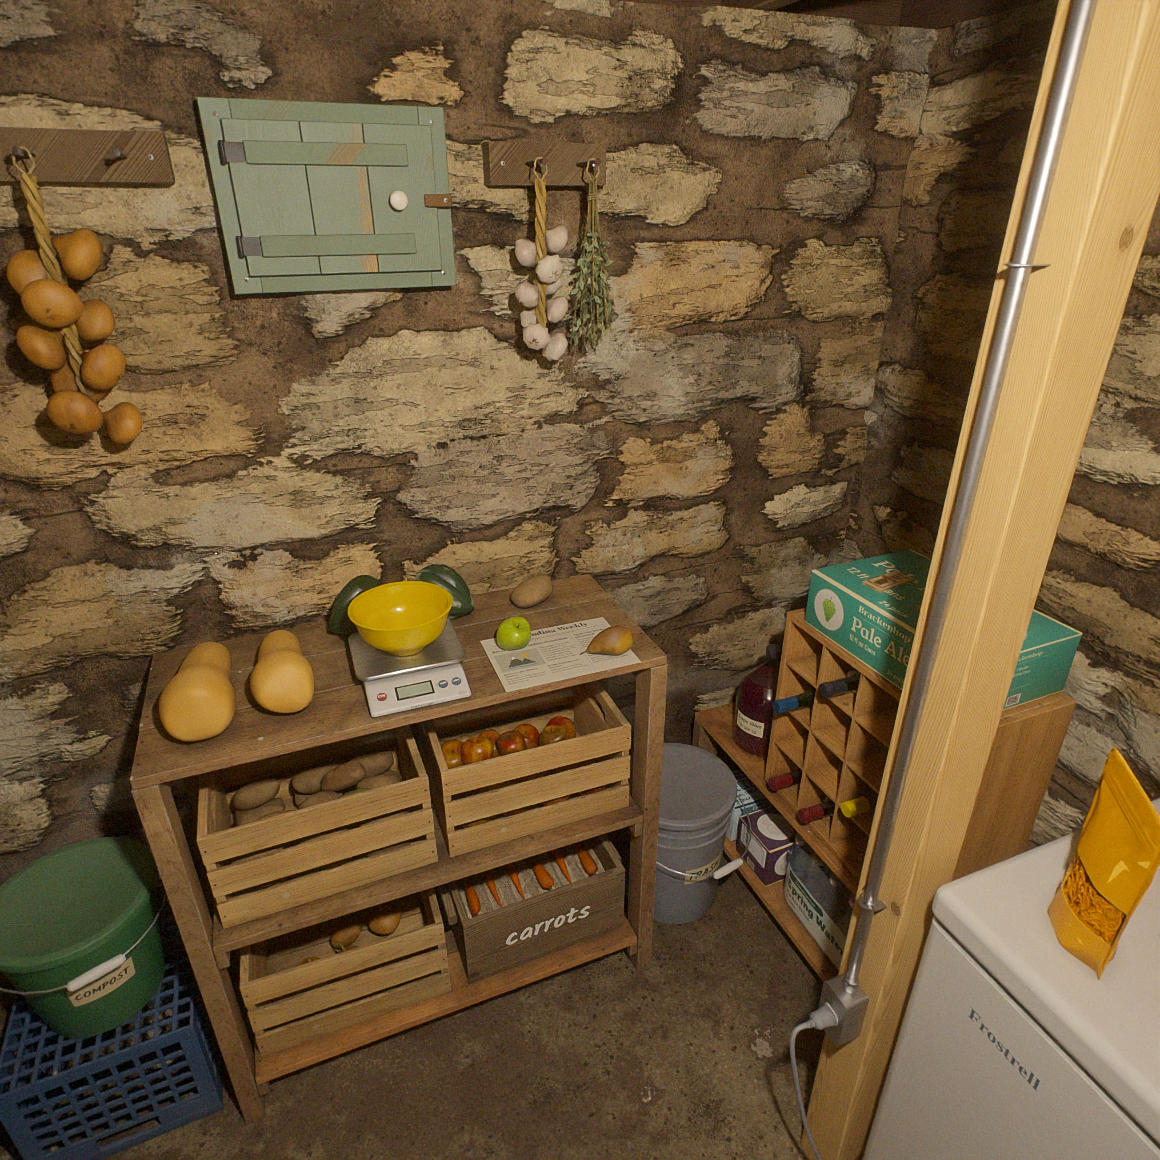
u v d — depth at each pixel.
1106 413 1.413
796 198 1.659
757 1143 1.513
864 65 1.602
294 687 1.257
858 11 1.651
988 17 1.508
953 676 0.935
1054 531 0.865
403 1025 1.608
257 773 1.607
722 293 1.679
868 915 1.140
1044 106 0.714
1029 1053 0.936
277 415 1.448
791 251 1.718
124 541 1.425
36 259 1.108
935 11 1.608
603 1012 1.761
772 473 1.937
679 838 1.816
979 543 0.866
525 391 1.590
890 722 1.493
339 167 1.239
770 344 1.767
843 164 1.667
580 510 1.778
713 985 1.821
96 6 1.118
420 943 1.576
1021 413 0.789
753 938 1.938
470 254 1.455
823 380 1.887
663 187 1.533
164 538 1.444
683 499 1.864
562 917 1.718
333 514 1.552
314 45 1.230
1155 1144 0.806
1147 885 0.825
